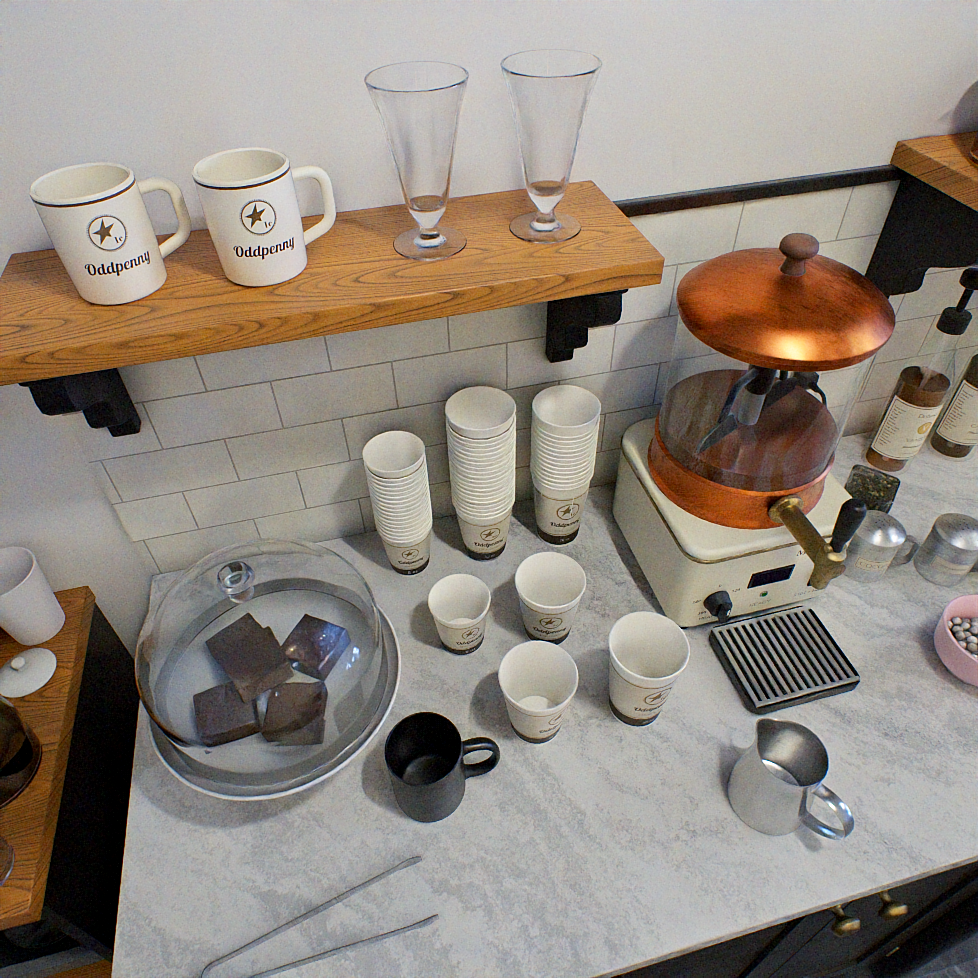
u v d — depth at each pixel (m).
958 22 0.802
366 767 0.841
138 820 0.803
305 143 0.719
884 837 0.772
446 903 0.736
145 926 0.728
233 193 0.591
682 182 0.851
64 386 0.660
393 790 0.821
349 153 0.736
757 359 0.711
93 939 0.878
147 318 0.622
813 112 0.832
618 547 1.074
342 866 0.764
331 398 0.924
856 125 0.857
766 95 0.804
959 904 1.129
